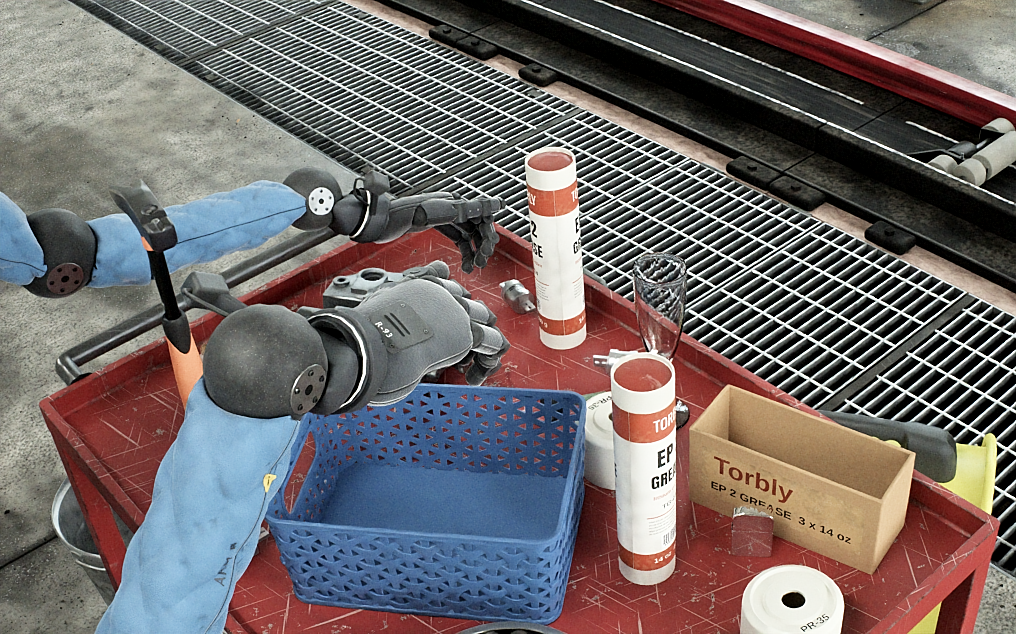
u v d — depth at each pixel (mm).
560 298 1447
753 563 1206
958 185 2885
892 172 3008
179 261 1368
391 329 836
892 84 3368
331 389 753
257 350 717
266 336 721
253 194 1407
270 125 3605
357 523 1283
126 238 1326
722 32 3781
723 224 3047
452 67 3829
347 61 3908
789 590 1096
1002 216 2799
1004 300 2699
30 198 3408
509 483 1312
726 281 2833
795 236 2998
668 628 1153
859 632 1126
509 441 1297
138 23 4346
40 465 2526
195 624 731
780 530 1222
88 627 2172
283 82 3823
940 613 1256
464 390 1270
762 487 1205
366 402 805
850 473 1228
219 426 722
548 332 1481
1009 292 2720
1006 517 2218
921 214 2927
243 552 745
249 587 1233
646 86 3534
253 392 718
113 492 1314
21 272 1253
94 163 3530
